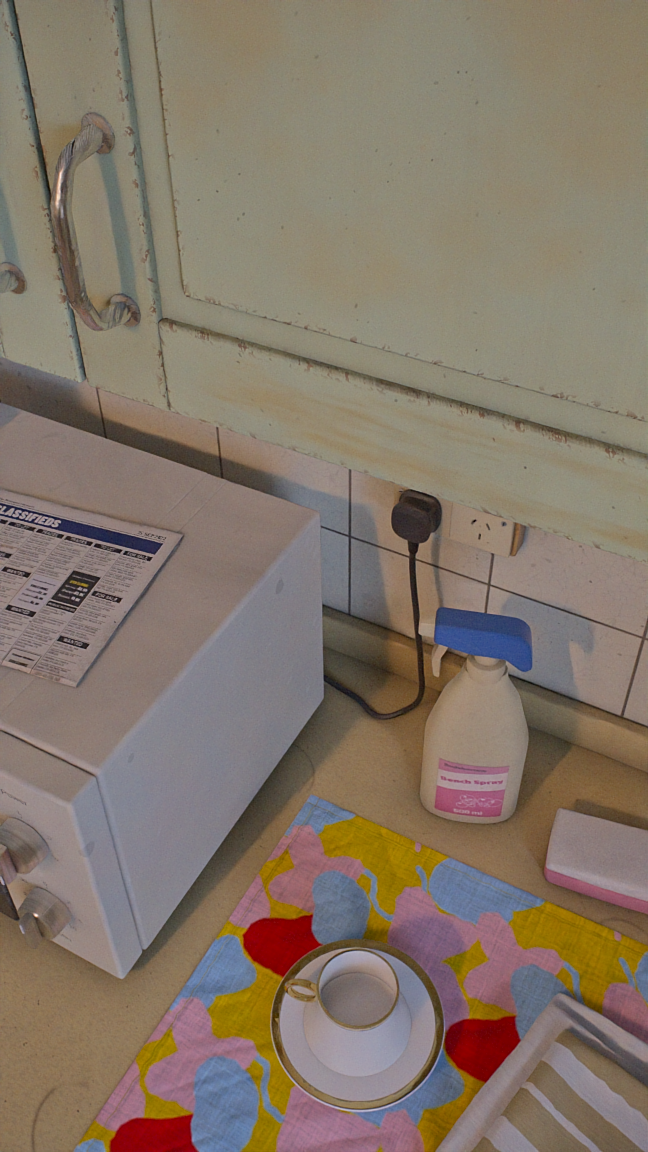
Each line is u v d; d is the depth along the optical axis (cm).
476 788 98.5
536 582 100.0
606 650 101.0
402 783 106.3
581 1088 82.1
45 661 81.6
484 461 53.1
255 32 45.1
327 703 113.9
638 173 41.0
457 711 93.0
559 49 39.6
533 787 105.7
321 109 45.8
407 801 104.7
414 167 45.4
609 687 103.9
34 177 56.0
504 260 46.0
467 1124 80.9
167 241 55.1
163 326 58.2
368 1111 83.6
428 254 47.6
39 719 78.0
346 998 87.7
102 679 80.8
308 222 49.7
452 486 55.2
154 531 92.6
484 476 53.7
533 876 98.5
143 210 54.1
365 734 110.8
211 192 51.3
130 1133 82.6
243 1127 82.8
